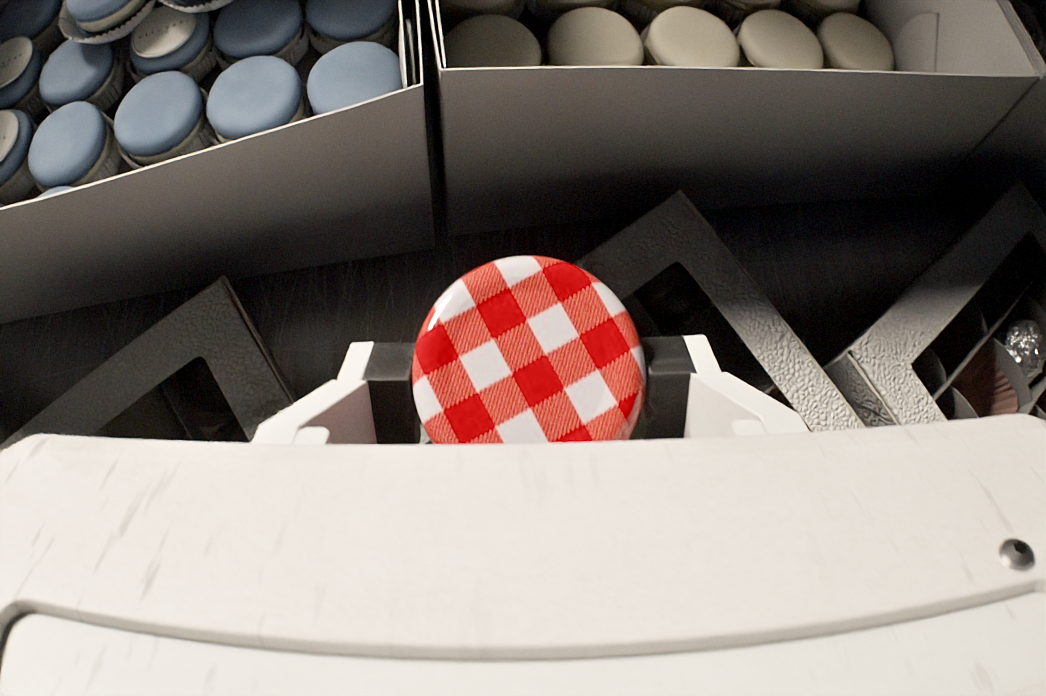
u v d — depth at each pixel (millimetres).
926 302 278
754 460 101
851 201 334
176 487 98
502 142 251
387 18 322
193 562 85
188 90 298
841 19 339
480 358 140
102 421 239
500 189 281
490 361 140
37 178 281
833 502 92
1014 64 252
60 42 335
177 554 86
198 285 296
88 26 293
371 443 145
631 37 321
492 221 305
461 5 326
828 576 81
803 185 312
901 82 234
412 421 146
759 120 253
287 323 295
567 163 270
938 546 83
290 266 298
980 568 78
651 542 89
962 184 338
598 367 140
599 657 77
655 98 234
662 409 143
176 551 87
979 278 284
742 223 325
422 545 89
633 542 89
